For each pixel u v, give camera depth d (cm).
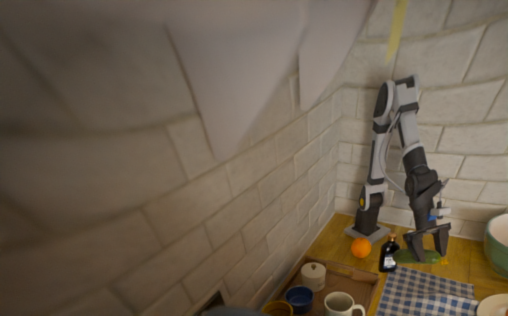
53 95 33.0
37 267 33.1
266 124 60.2
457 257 102.9
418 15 83.1
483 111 87.6
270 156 64.7
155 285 45.0
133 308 42.9
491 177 96.1
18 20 31.7
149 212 40.8
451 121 90.4
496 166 94.0
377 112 81.8
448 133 92.2
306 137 78.8
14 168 31.1
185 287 51.8
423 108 90.6
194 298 54.5
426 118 91.7
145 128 38.9
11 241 32.0
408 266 98.9
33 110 31.7
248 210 62.5
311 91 64.8
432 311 83.3
